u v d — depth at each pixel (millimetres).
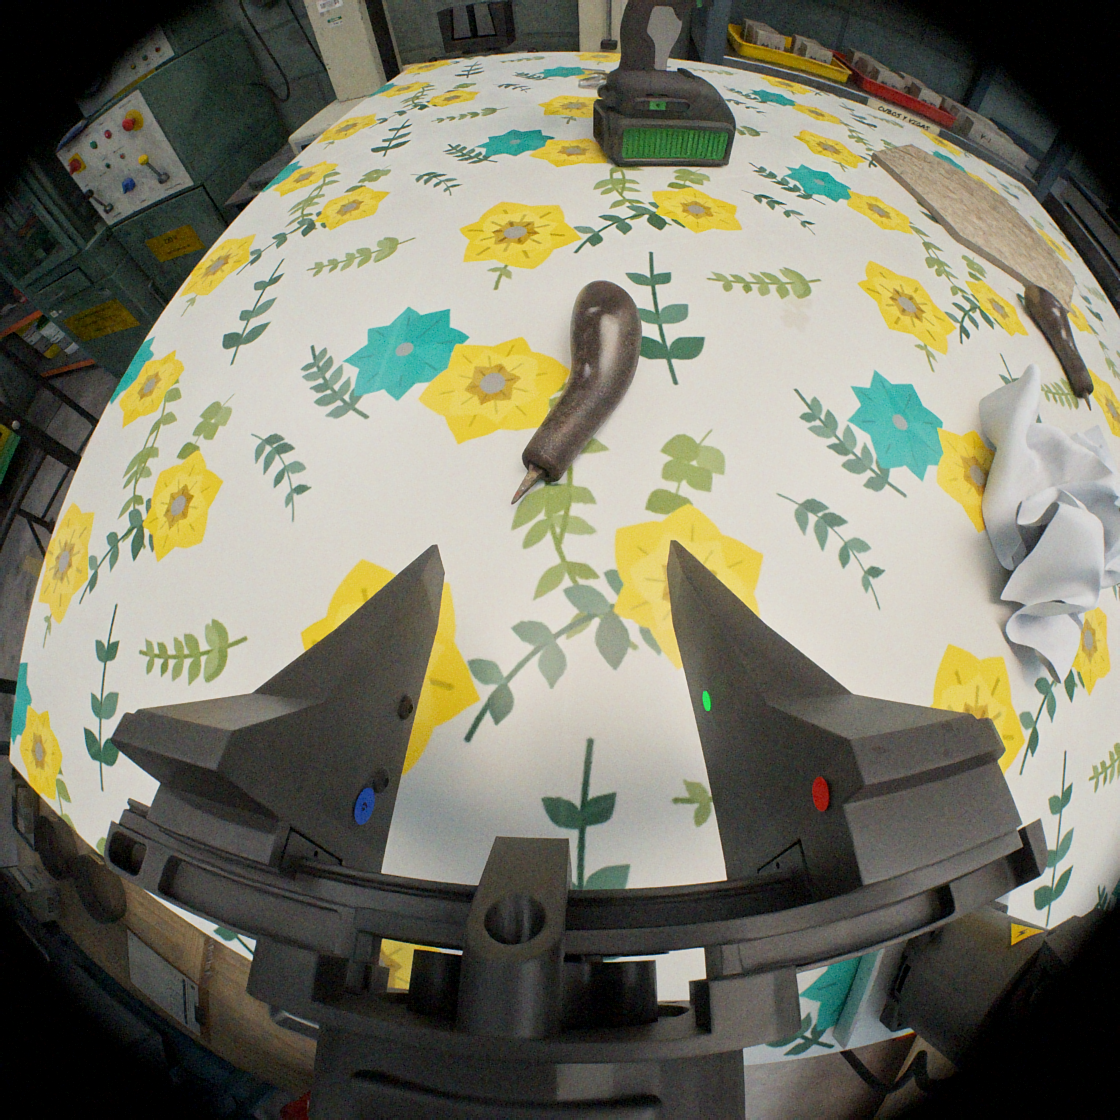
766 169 278
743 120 317
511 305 227
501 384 209
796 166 282
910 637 162
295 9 525
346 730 76
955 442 190
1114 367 214
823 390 202
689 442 195
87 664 175
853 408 198
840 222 253
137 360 248
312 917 53
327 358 224
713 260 235
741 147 292
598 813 150
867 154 305
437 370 215
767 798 65
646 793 152
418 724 163
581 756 157
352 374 218
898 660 159
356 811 77
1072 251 283
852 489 184
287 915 52
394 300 235
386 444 202
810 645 165
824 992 116
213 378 229
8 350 736
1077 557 116
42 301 908
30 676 173
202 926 132
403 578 104
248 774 50
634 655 168
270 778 55
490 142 302
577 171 275
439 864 146
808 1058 623
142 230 805
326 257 258
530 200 263
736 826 78
